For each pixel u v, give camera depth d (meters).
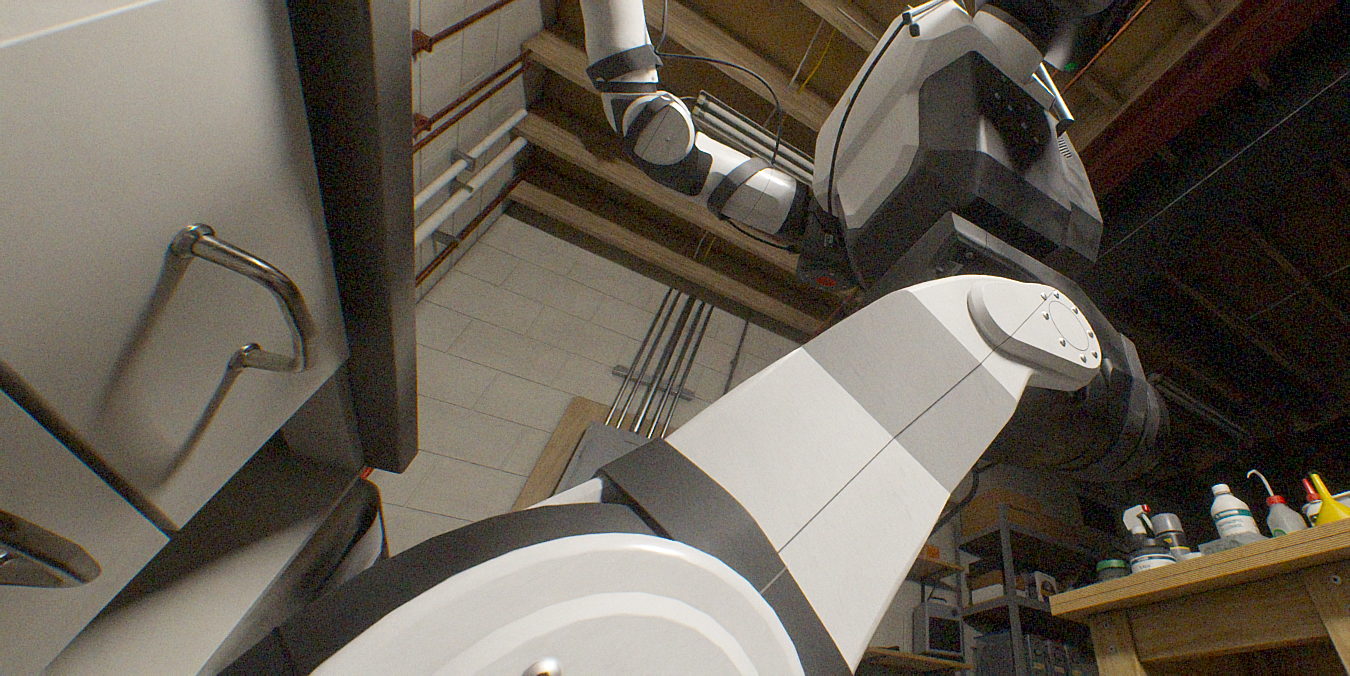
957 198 0.436
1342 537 0.727
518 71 1.947
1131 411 0.446
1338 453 4.369
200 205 0.269
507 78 1.897
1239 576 0.830
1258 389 3.915
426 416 1.978
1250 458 3.948
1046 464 0.440
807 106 2.184
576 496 0.158
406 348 0.542
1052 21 0.503
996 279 0.359
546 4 2.000
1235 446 4.107
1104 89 2.025
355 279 0.438
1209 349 3.213
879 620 0.199
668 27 1.895
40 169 0.198
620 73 0.576
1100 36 0.511
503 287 2.417
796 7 2.080
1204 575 0.852
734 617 0.130
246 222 0.301
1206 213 2.180
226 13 0.236
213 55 0.239
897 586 0.212
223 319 0.320
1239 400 3.550
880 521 0.223
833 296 3.316
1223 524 1.018
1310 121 1.870
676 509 0.156
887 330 0.271
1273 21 1.621
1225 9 1.784
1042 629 3.192
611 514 0.149
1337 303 3.012
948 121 0.457
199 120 0.247
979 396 0.282
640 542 0.127
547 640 0.100
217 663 0.611
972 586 3.078
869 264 0.507
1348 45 1.781
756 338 3.145
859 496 0.223
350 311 0.470
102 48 0.199
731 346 3.006
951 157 0.438
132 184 0.232
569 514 0.143
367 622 0.105
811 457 0.219
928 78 0.490
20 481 0.248
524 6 1.849
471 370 2.152
